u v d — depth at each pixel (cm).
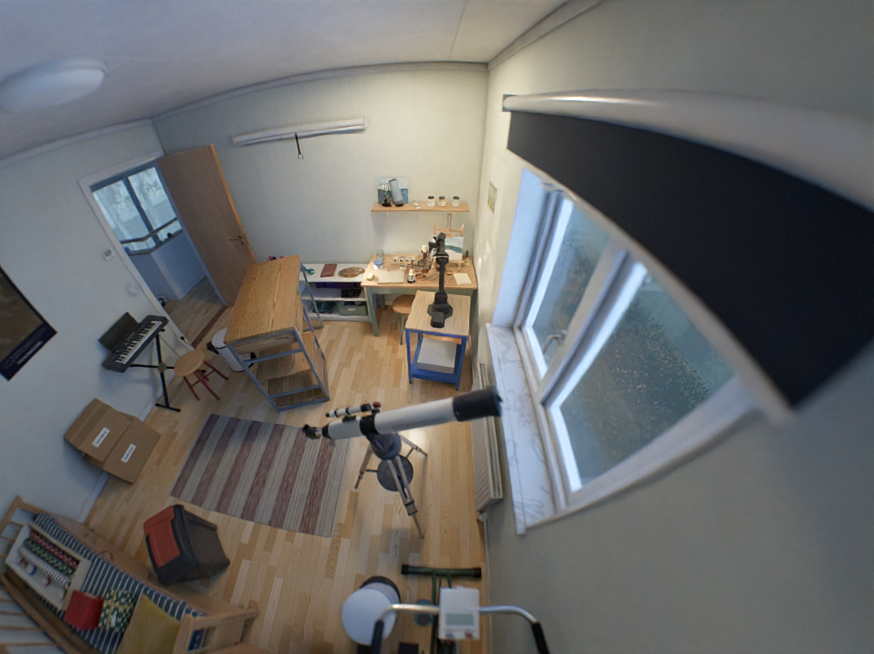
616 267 72.6
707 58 21.9
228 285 310.9
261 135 201.0
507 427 123.9
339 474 180.6
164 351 236.3
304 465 184.9
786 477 14.8
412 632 105.3
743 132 14.9
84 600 59.4
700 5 19.2
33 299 111.4
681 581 23.3
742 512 18.7
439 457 190.2
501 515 122.0
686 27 23.1
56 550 74.6
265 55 103.6
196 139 206.3
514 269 148.4
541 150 72.3
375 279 246.9
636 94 28.7
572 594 48.9
